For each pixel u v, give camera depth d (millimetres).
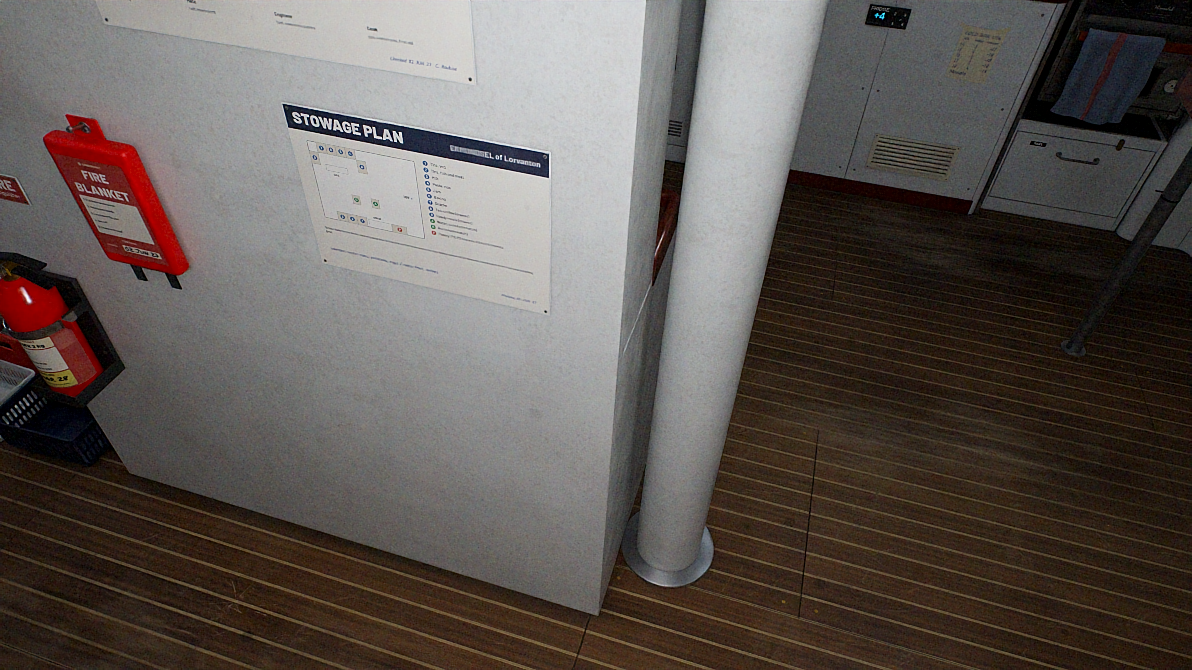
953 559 2027
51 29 1166
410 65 1015
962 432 2357
